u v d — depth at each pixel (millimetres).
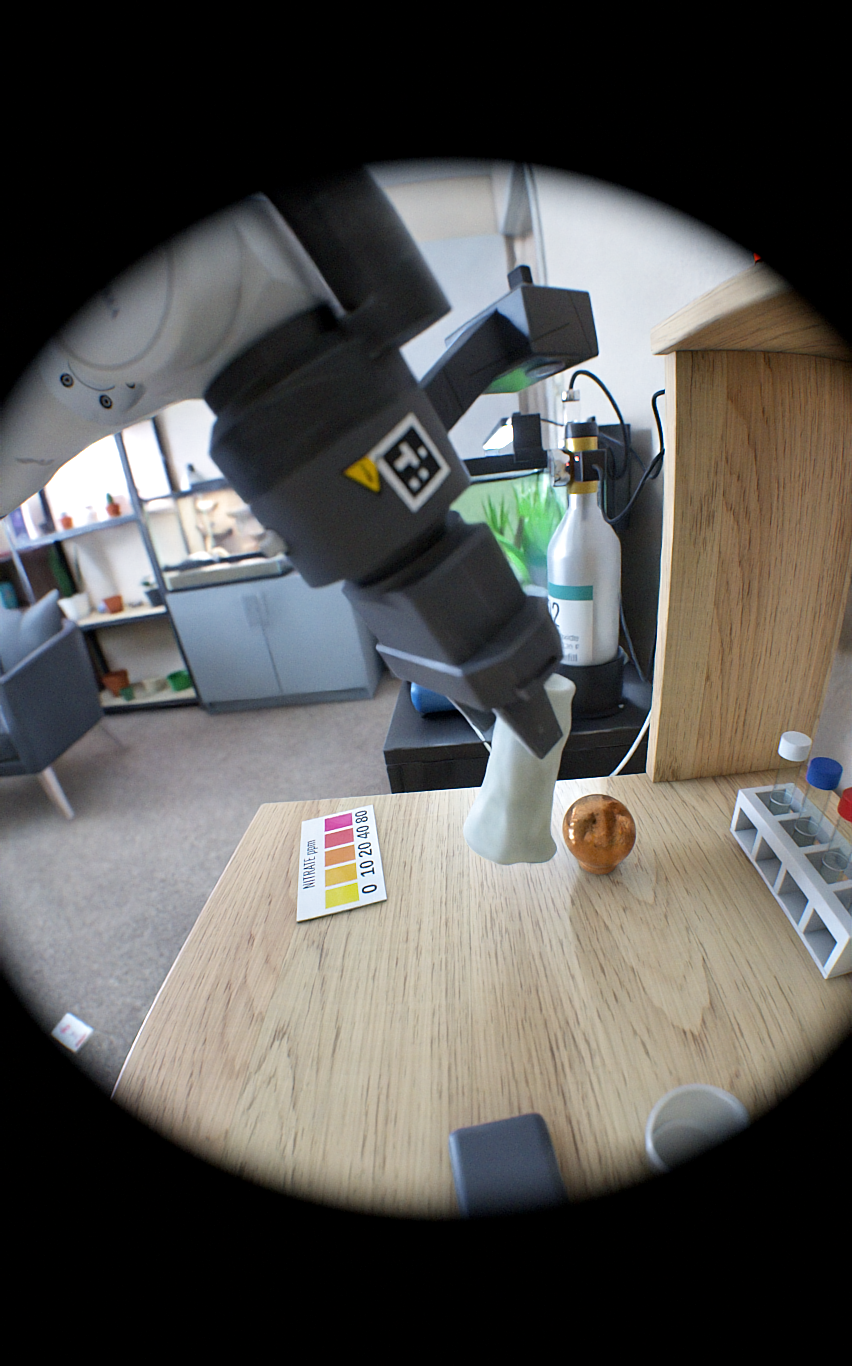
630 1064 207
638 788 398
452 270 1792
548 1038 226
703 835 338
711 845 328
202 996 264
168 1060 226
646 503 746
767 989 226
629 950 265
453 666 198
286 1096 209
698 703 366
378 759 1882
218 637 2260
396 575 187
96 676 2847
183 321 111
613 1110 189
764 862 300
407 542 182
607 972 254
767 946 249
